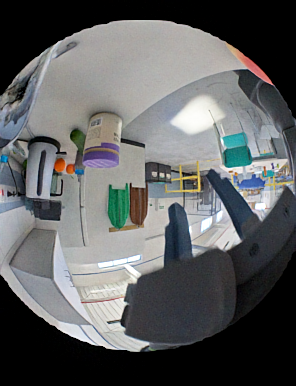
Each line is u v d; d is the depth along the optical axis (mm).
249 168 1219
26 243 372
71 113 203
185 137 2148
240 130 1336
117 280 3408
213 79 554
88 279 2771
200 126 1641
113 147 236
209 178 92
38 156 263
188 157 3440
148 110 1382
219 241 6330
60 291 215
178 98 1063
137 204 2267
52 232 773
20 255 208
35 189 262
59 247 747
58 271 369
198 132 1862
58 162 456
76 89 129
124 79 132
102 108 214
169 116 1498
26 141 222
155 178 4116
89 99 172
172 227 93
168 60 80
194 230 6362
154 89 161
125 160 2308
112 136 233
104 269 3221
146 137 2263
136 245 2314
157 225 4681
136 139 2356
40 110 136
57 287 216
